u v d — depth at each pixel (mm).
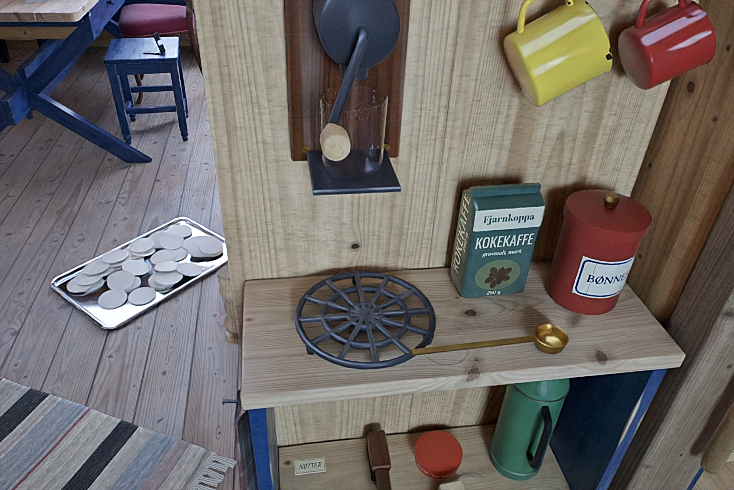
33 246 2216
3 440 1501
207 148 2972
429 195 709
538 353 650
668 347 666
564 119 676
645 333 684
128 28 3164
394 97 608
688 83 658
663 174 710
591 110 675
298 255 732
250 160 645
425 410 960
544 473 928
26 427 1536
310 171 589
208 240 2236
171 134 3095
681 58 564
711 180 634
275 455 822
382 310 676
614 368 651
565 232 681
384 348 648
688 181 667
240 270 732
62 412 1580
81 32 2431
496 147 684
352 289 707
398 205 711
